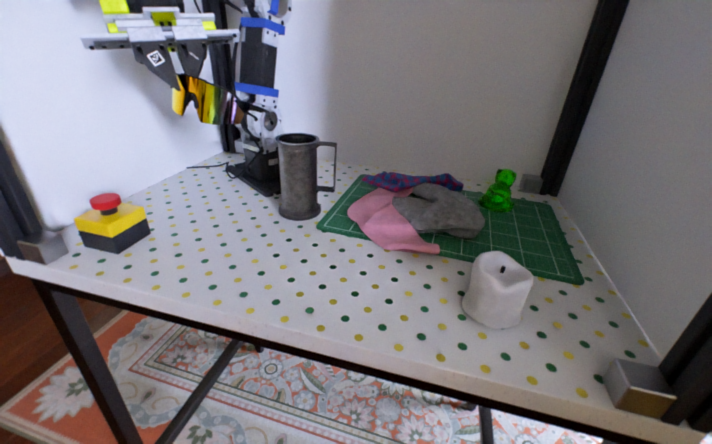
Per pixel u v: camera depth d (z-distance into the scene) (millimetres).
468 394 393
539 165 811
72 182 587
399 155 892
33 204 534
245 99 729
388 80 814
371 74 818
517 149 808
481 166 848
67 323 578
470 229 586
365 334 406
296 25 812
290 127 938
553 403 351
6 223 471
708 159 373
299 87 880
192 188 751
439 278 507
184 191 736
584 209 647
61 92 547
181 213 649
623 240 505
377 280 497
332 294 466
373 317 431
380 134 880
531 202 758
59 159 561
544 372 370
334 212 675
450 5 713
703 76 400
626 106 559
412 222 599
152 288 461
